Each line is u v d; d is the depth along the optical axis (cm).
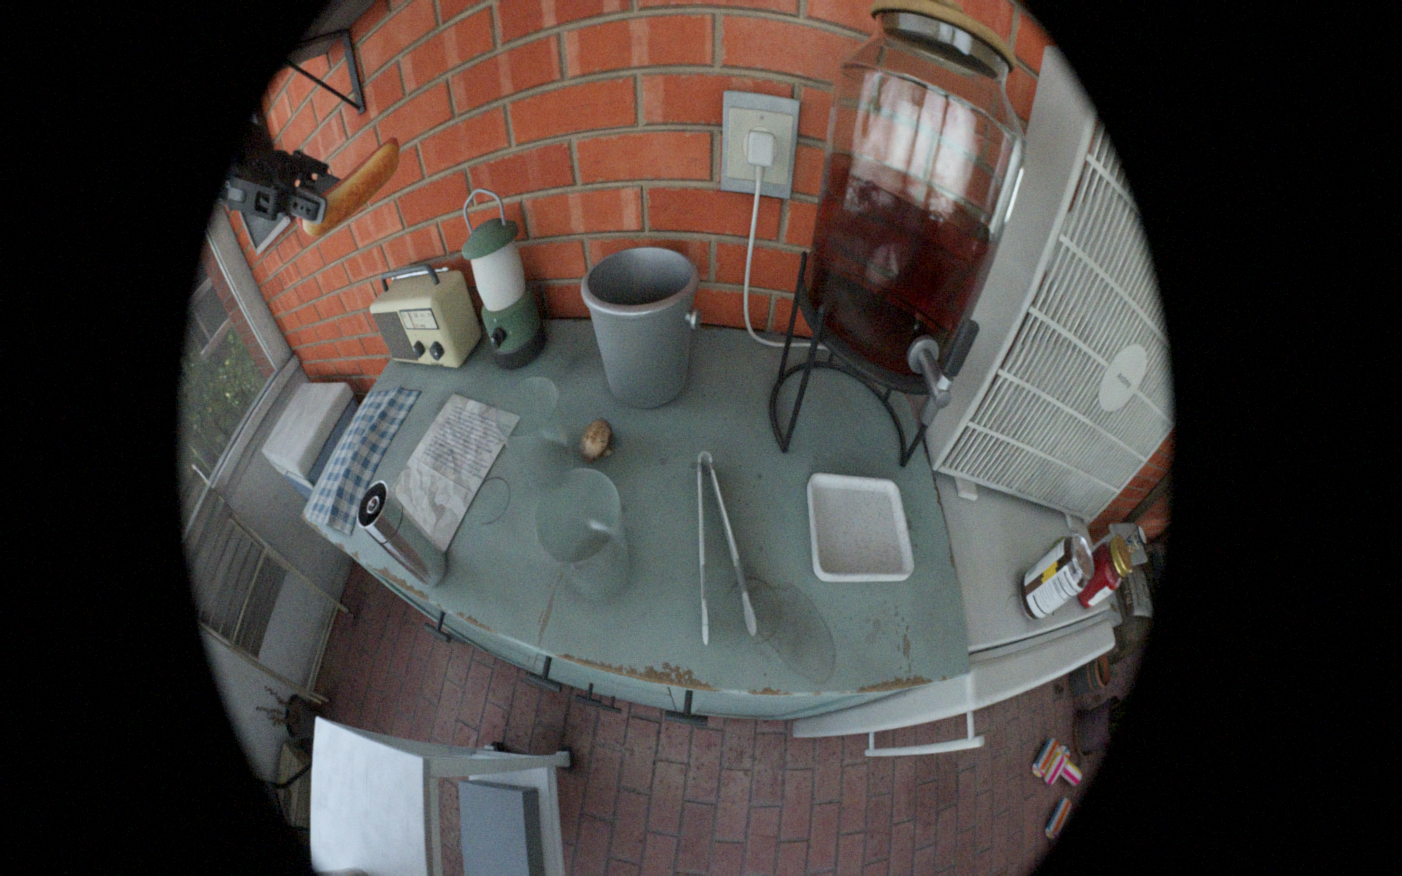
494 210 46.1
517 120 36.1
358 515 23.1
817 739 86.2
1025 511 36.0
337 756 23.8
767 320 54.8
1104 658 53.0
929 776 70.2
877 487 37.7
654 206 44.6
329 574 99.7
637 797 79.2
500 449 42.7
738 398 47.1
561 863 53.7
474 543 35.3
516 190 43.8
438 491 38.9
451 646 102.4
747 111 32.2
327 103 25.9
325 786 20.2
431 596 31.2
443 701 90.1
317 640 86.0
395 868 17.6
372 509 24.1
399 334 48.8
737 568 32.9
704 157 38.9
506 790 55.8
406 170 39.5
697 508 37.9
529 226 48.4
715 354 52.4
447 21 23.8
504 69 30.6
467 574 33.1
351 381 83.3
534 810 58.2
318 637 86.9
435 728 83.9
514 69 30.7
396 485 39.4
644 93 33.7
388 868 17.2
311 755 59.8
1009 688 23.3
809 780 78.8
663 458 41.7
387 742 39.2
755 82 30.9
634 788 80.9
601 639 30.1
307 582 77.8
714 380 49.1
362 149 34.7
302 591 82.1
